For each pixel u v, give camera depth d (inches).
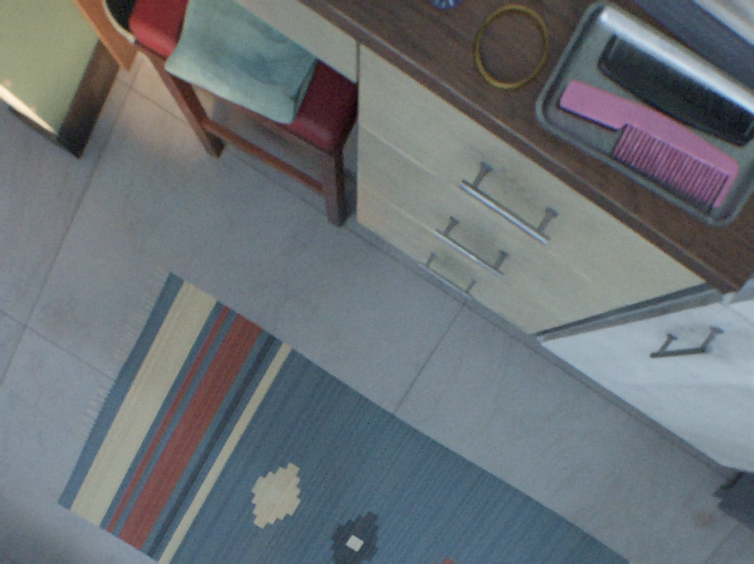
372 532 53.77
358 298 48.60
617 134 19.47
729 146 19.36
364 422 51.15
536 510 52.40
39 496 54.90
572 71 19.06
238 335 49.80
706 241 20.23
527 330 44.83
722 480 50.84
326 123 30.22
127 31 39.93
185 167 46.68
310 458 52.27
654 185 19.39
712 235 20.17
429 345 49.28
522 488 52.05
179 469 53.24
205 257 48.42
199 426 52.08
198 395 51.35
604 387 49.35
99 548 55.95
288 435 51.84
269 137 45.77
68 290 49.74
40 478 54.41
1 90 37.26
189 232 47.97
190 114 38.71
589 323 37.14
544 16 18.76
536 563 53.66
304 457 52.28
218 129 40.49
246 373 50.61
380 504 53.03
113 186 47.36
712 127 19.03
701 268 20.71
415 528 53.44
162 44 29.87
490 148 22.68
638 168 19.70
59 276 49.48
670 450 50.42
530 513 52.45
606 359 39.71
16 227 48.62
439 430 51.12
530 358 49.08
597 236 24.25
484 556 53.77
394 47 19.23
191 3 28.34
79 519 55.28
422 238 38.64
